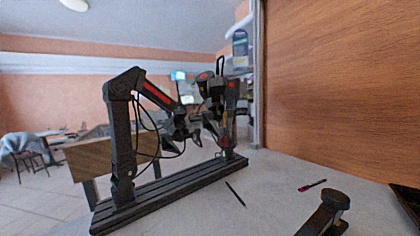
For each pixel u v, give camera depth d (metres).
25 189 2.057
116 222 0.374
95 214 0.391
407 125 0.394
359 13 0.432
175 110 0.460
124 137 0.398
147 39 3.811
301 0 0.554
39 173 2.551
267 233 0.332
